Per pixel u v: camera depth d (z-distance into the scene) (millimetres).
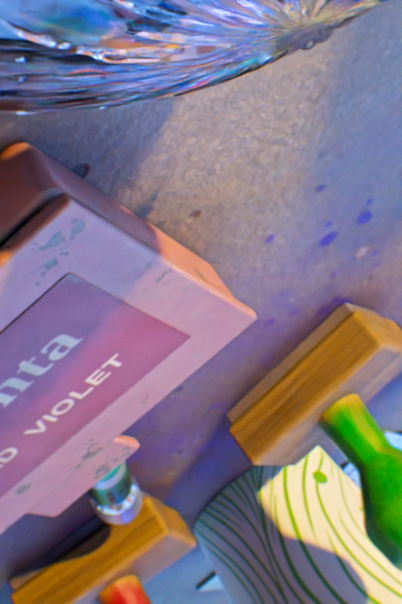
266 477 375
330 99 236
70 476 254
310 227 273
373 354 310
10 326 193
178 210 233
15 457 230
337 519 367
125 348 223
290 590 355
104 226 188
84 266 193
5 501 244
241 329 249
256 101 220
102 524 328
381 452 313
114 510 299
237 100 216
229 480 375
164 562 339
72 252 188
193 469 348
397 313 350
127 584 327
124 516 304
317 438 335
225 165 231
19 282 185
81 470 255
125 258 199
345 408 319
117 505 299
